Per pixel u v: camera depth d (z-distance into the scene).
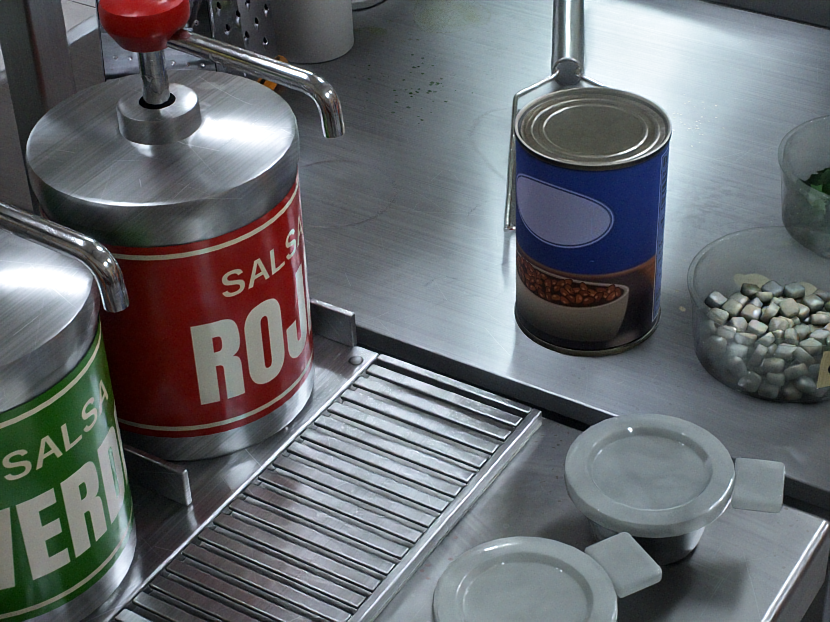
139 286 0.737
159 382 0.767
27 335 0.639
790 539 0.757
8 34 0.842
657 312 0.881
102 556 0.711
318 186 1.007
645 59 1.119
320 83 0.689
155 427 0.784
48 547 0.683
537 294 0.860
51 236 0.602
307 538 0.756
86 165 0.735
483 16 1.177
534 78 1.104
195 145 0.743
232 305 0.752
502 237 0.957
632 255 0.837
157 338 0.753
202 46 0.711
